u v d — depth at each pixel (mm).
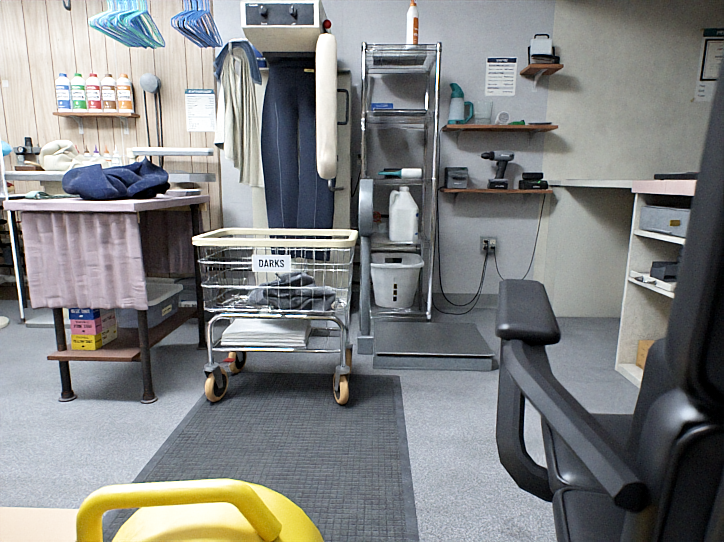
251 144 2477
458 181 2927
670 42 2895
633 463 312
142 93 3047
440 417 1739
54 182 2630
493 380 2066
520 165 3062
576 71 2943
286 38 2141
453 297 3238
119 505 605
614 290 2997
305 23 2056
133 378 2051
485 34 2918
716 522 247
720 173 221
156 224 2370
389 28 2928
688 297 246
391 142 3058
